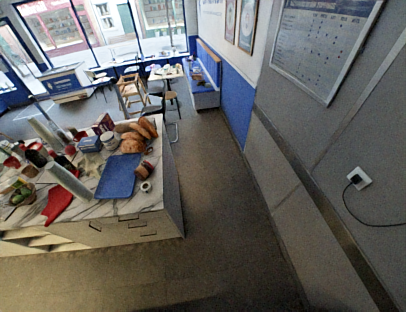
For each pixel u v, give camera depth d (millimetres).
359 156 587
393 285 471
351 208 649
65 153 1139
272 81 1159
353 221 641
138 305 1126
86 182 956
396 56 399
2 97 3776
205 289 1202
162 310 1103
